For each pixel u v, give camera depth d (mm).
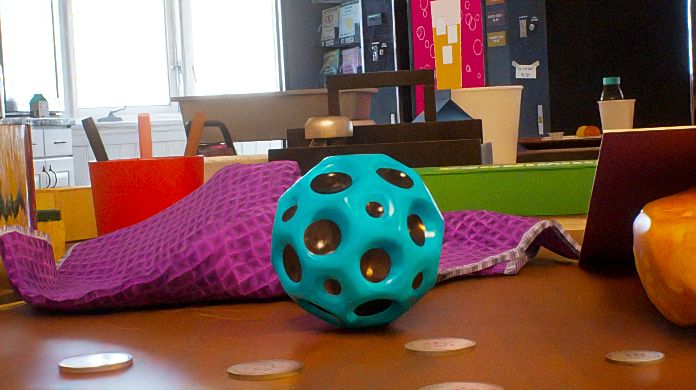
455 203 810
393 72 1006
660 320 444
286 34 5544
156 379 385
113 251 641
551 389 342
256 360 408
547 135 4229
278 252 451
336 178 447
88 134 843
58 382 389
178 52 6526
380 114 4980
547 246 624
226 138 3096
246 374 377
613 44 4387
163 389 370
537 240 624
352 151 966
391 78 1007
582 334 424
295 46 5572
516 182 803
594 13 4329
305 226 437
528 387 346
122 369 405
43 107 5172
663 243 394
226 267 530
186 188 831
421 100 4779
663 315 418
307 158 974
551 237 613
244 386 368
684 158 435
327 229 437
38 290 540
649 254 403
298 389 360
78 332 486
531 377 359
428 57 4725
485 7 4436
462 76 4572
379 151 962
